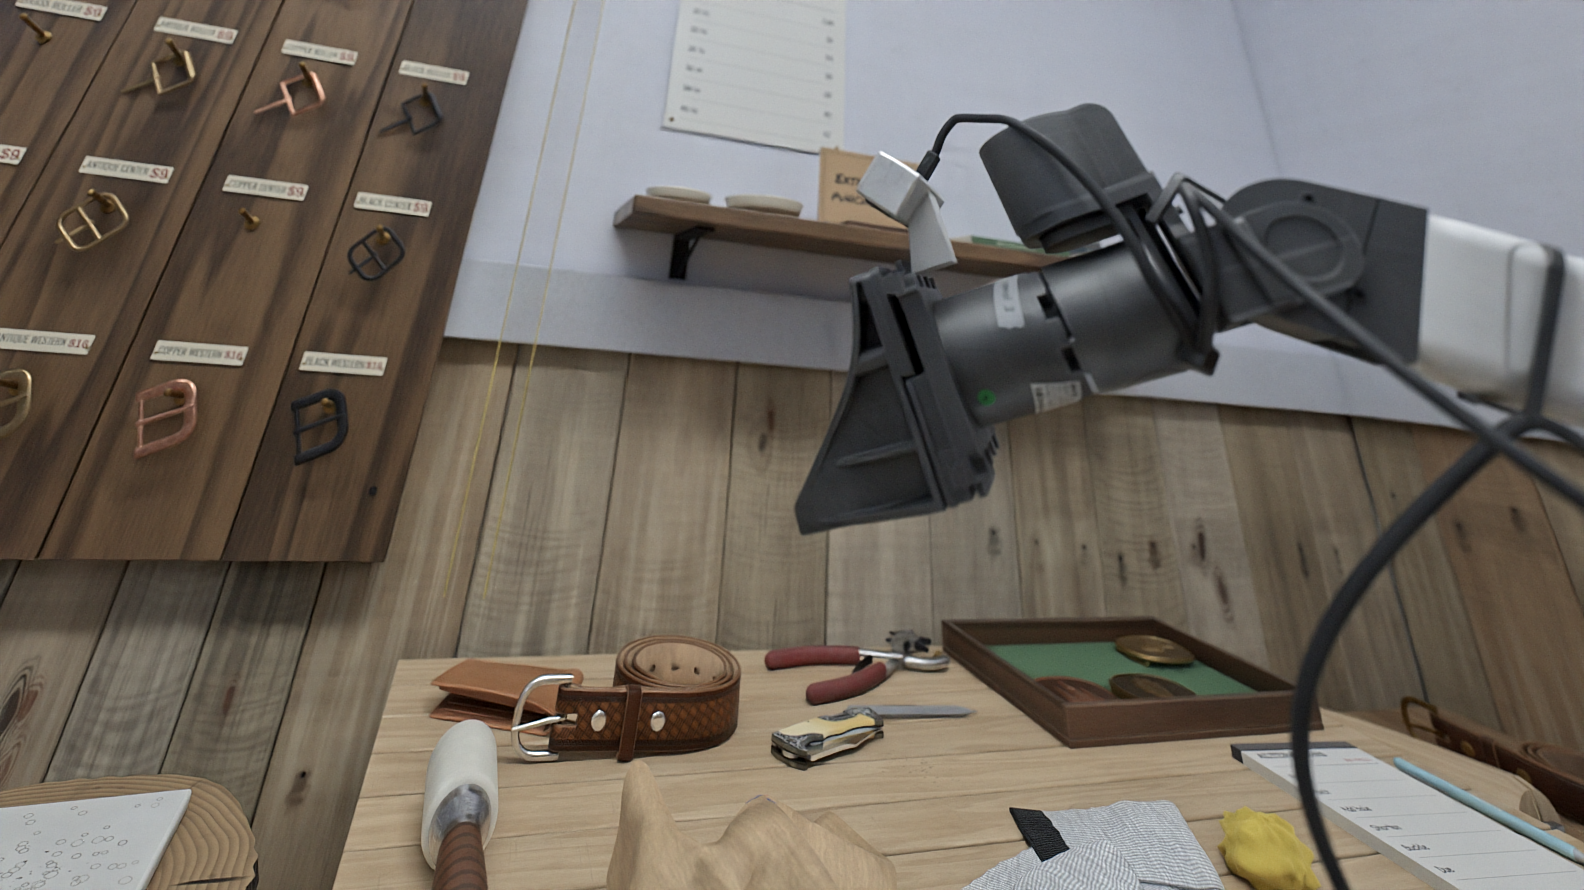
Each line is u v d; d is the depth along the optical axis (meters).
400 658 0.687
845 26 1.180
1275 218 0.269
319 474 0.696
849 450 0.326
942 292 1.035
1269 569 1.022
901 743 0.609
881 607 0.839
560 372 0.832
